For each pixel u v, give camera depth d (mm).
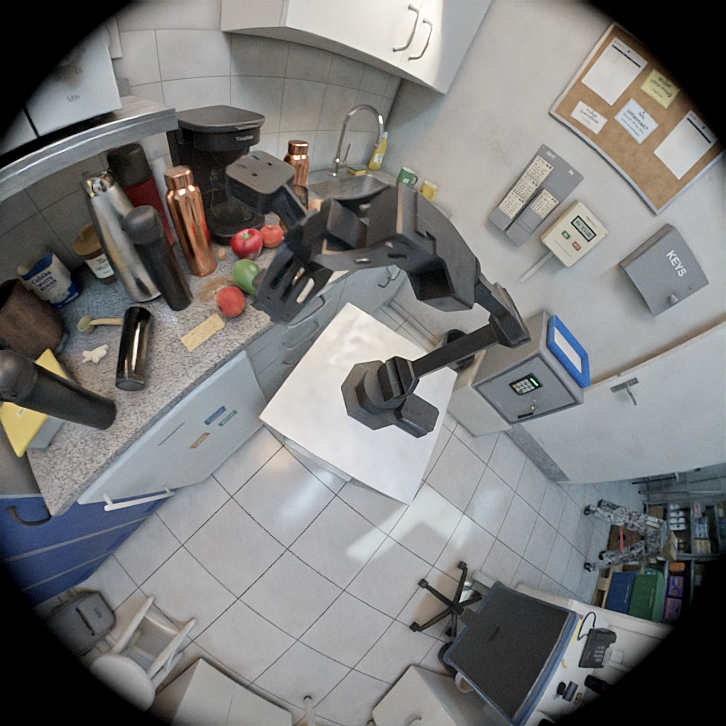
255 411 866
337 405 614
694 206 278
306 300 217
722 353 321
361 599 867
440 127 789
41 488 171
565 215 654
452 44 387
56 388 167
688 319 465
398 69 435
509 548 1180
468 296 183
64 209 256
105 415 268
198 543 791
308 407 589
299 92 512
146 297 390
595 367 961
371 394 568
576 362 901
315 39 270
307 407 588
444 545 1116
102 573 497
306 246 171
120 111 147
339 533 1028
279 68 396
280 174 146
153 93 244
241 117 316
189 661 435
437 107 723
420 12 250
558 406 904
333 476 1166
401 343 771
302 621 736
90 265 321
